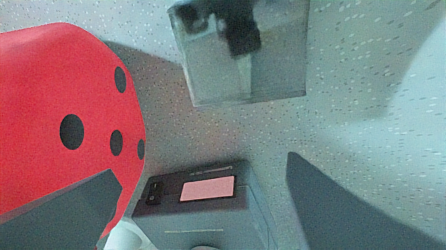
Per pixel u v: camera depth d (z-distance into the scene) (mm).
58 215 68
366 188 222
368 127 188
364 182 218
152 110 237
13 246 59
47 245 66
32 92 115
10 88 112
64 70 128
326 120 192
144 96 230
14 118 110
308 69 173
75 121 131
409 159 197
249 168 225
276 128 210
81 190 74
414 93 170
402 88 169
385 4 148
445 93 169
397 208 227
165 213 230
